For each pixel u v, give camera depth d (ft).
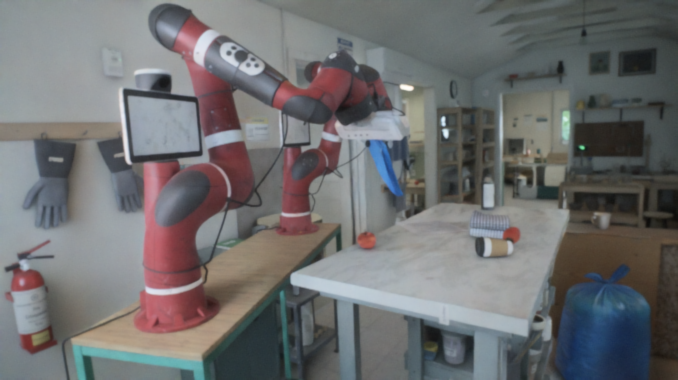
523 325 2.743
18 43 4.812
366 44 12.243
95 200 5.693
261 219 8.299
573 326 7.197
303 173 5.728
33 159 5.012
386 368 8.146
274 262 4.591
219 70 2.917
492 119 22.161
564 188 15.036
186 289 3.106
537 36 17.529
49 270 5.210
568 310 7.411
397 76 12.972
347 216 12.837
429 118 17.725
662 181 16.615
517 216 5.987
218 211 3.177
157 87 2.976
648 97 18.340
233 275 4.201
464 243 4.680
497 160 22.525
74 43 5.364
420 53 15.157
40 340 4.790
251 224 8.317
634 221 13.923
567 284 8.506
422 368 5.851
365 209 12.587
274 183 8.873
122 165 5.836
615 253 7.953
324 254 8.970
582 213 14.813
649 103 17.912
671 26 15.707
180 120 3.199
